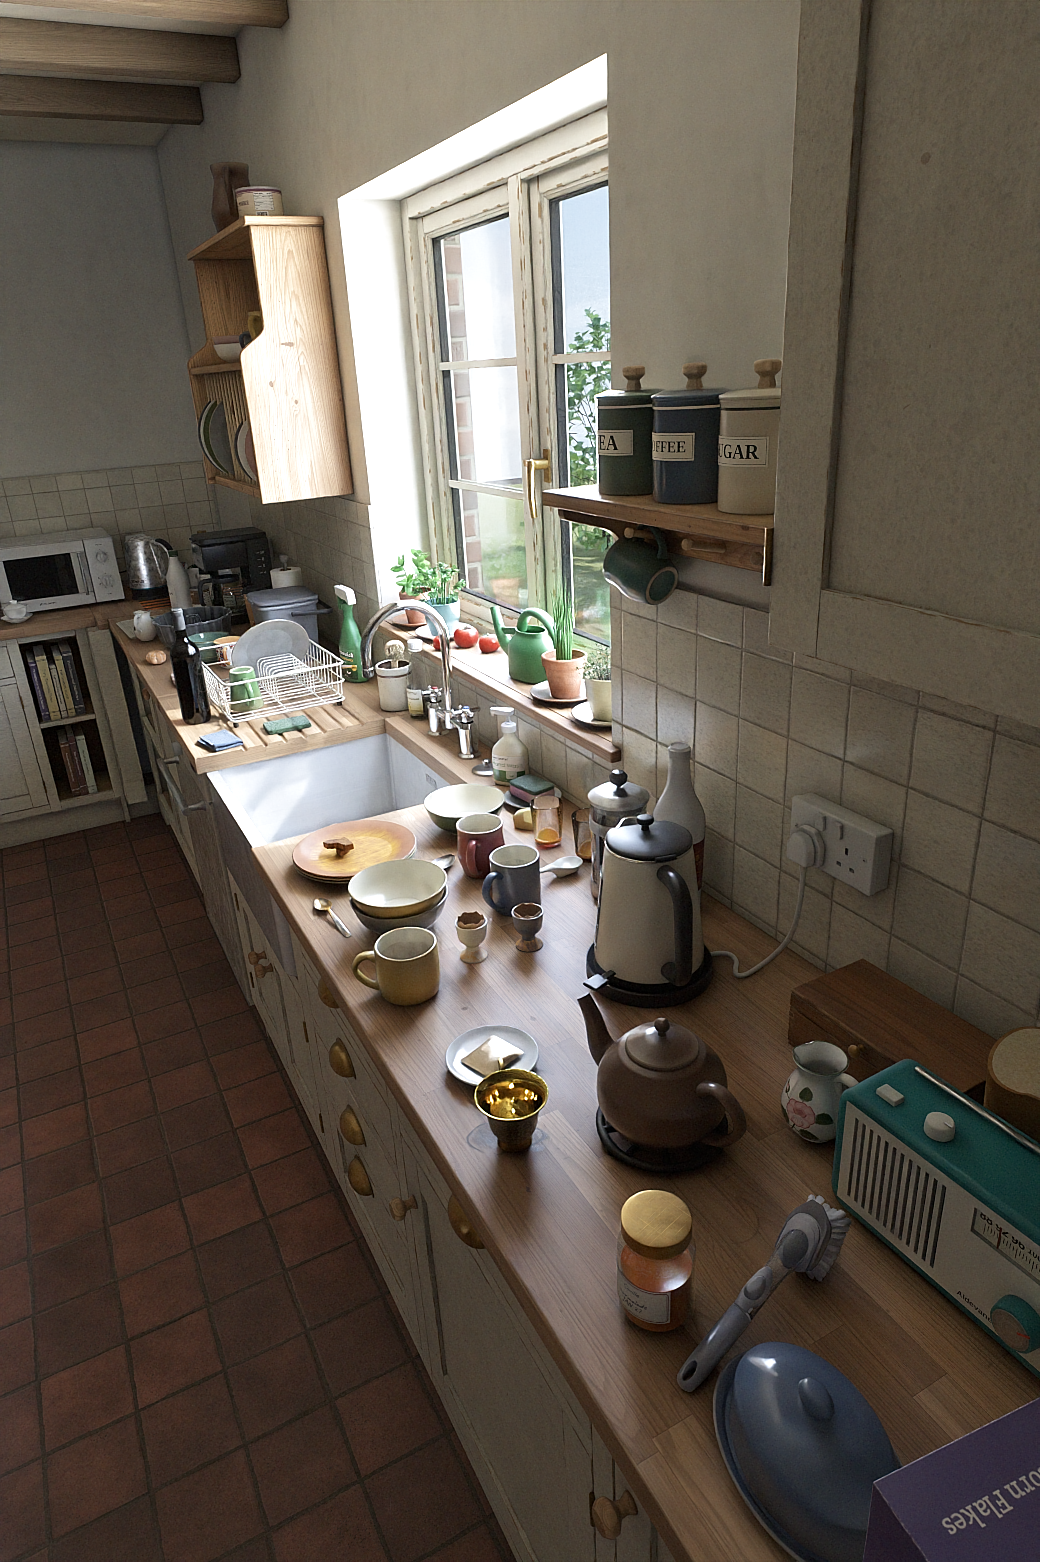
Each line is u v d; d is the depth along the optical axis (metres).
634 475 1.324
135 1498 1.635
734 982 1.363
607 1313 0.900
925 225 0.647
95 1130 2.454
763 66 1.114
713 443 1.197
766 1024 1.275
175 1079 2.618
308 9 2.230
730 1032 1.263
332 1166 2.105
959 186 0.620
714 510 1.170
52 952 3.246
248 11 2.299
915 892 1.186
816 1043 1.080
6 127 3.504
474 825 1.709
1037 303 0.593
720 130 1.194
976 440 0.650
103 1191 2.266
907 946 1.218
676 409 1.187
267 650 2.715
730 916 1.524
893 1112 0.905
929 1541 0.477
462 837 1.651
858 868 1.216
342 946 1.504
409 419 2.592
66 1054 2.742
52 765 4.215
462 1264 1.285
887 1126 0.899
